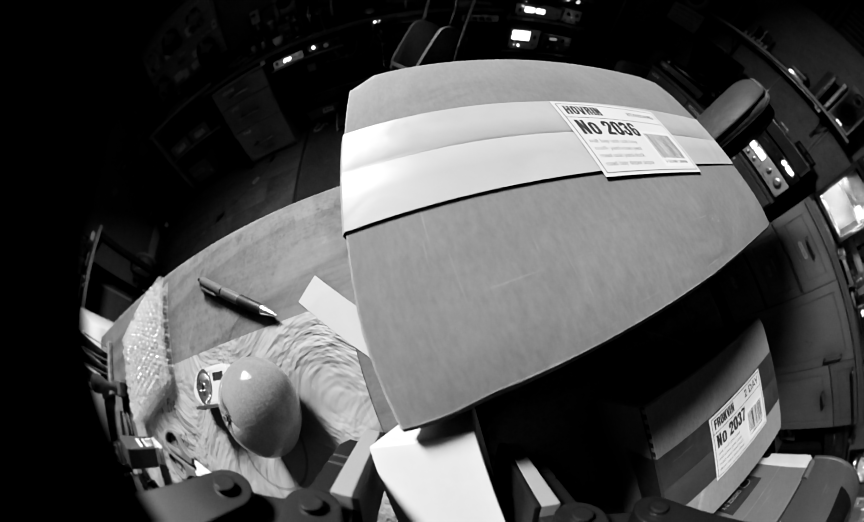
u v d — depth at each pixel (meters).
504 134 0.085
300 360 0.123
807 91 0.471
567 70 0.124
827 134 0.535
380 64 1.357
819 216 0.559
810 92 0.456
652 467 0.095
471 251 0.065
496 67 0.109
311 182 1.075
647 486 0.098
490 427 0.138
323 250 0.155
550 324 0.062
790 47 0.453
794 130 0.751
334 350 0.132
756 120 0.236
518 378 0.057
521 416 0.144
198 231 0.745
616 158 0.093
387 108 0.081
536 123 0.091
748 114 0.235
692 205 0.095
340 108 1.213
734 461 0.096
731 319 1.253
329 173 1.119
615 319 0.067
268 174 1.026
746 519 0.071
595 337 0.064
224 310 0.112
